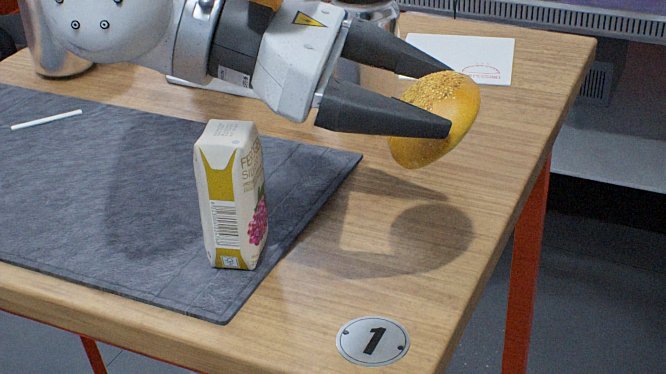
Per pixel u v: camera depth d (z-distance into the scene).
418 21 1.032
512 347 1.180
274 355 0.562
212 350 0.572
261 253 0.647
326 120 0.509
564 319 2.150
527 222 1.068
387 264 0.639
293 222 0.680
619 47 2.585
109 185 0.735
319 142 0.795
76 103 0.867
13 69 0.951
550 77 0.894
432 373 0.547
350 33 0.600
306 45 0.529
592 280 2.274
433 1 2.104
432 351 0.561
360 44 0.602
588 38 0.975
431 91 0.556
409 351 0.561
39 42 0.896
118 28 0.491
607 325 2.127
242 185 0.589
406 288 0.615
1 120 0.842
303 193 0.715
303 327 0.584
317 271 0.635
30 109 0.860
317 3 0.599
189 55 0.539
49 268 0.641
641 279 2.272
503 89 0.874
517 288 1.126
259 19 0.540
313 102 0.520
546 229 2.472
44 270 0.639
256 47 0.539
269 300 0.609
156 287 0.618
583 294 2.228
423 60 0.600
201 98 0.878
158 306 0.605
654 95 2.632
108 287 0.620
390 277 0.626
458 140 0.547
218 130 0.595
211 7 0.533
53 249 0.660
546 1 2.017
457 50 0.954
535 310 2.182
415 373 0.545
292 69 0.511
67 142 0.800
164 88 0.900
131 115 0.841
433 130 0.528
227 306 0.598
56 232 0.679
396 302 0.603
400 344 0.565
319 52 0.528
